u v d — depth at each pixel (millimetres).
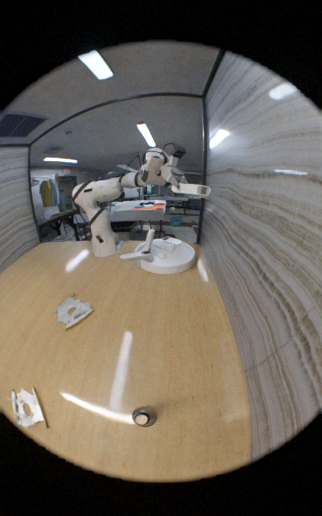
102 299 397
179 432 92
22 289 374
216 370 208
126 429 94
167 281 488
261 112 85
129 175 659
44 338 231
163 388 183
